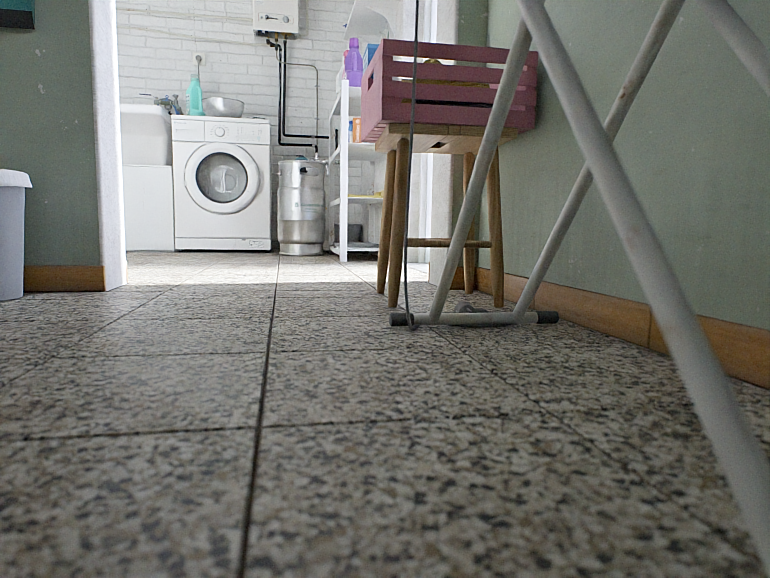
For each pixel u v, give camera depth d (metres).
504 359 0.790
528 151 1.314
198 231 3.431
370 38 3.267
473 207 0.814
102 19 1.455
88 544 0.321
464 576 0.298
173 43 3.793
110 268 1.509
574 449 0.472
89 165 1.426
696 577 0.301
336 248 3.040
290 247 3.257
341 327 1.016
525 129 1.255
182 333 0.936
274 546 0.323
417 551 0.320
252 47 3.896
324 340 0.899
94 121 1.416
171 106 3.834
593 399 0.612
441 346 0.871
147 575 0.294
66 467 0.421
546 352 0.840
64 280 1.440
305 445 0.471
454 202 1.625
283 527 0.343
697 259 0.779
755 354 0.674
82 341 0.860
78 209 1.435
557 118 1.176
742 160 0.702
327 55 3.993
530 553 0.320
